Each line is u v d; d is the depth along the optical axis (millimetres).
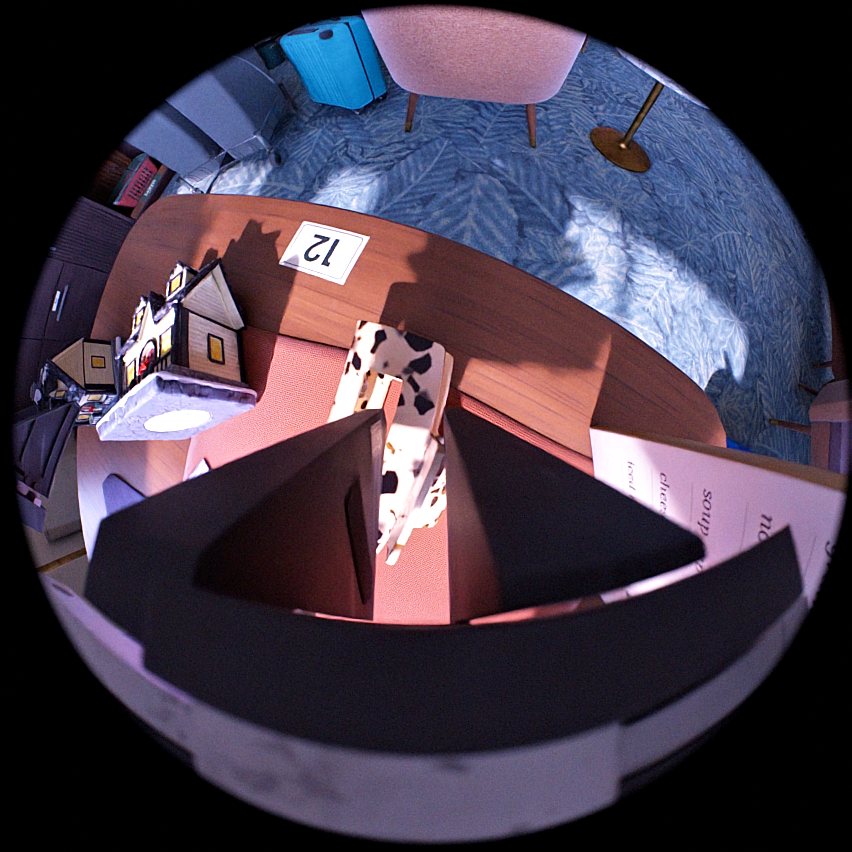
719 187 662
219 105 413
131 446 173
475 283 141
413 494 106
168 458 168
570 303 137
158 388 83
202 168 712
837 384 370
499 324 142
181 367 99
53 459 89
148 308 107
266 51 584
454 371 146
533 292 139
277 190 872
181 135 462
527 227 814
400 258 143
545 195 794
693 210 716
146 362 103
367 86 651
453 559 60
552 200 794
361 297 146
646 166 708
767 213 609
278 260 149
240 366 148
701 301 764
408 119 739
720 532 50
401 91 780
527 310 140
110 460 180
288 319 151
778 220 592
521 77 411
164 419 112
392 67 452
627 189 751
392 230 142
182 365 102
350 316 148
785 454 747
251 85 451
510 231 821
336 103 734
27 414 78
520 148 779
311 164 851
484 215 823
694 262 750
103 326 171
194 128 494
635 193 749
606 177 756
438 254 141
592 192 772
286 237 147
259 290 151
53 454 90
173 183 914
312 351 150
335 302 148
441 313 144
